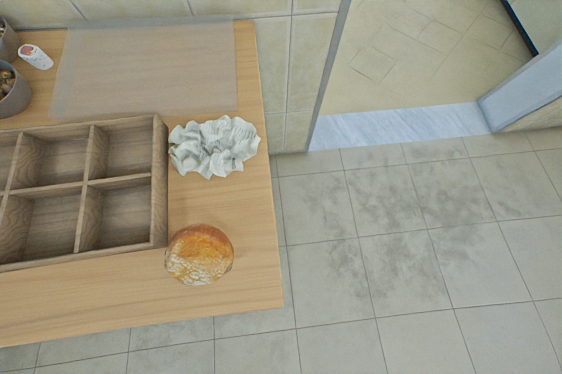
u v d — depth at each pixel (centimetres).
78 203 39.7
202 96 47.7
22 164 38.7
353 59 154.7
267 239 38.6
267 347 101.9
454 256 114.7
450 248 115.9
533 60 114.3
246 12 53.6
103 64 50.2
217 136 41.0
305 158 131.1
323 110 141.5
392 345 102.5
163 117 46.1
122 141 43.5
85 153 42.7
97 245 37.1
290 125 103.7
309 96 85.6
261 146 44.1
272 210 40.3
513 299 108.9
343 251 115.1
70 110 46.4
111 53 51.2
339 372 99.2
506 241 117.2
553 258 114.9
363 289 109.6
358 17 167.2
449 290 109.7
